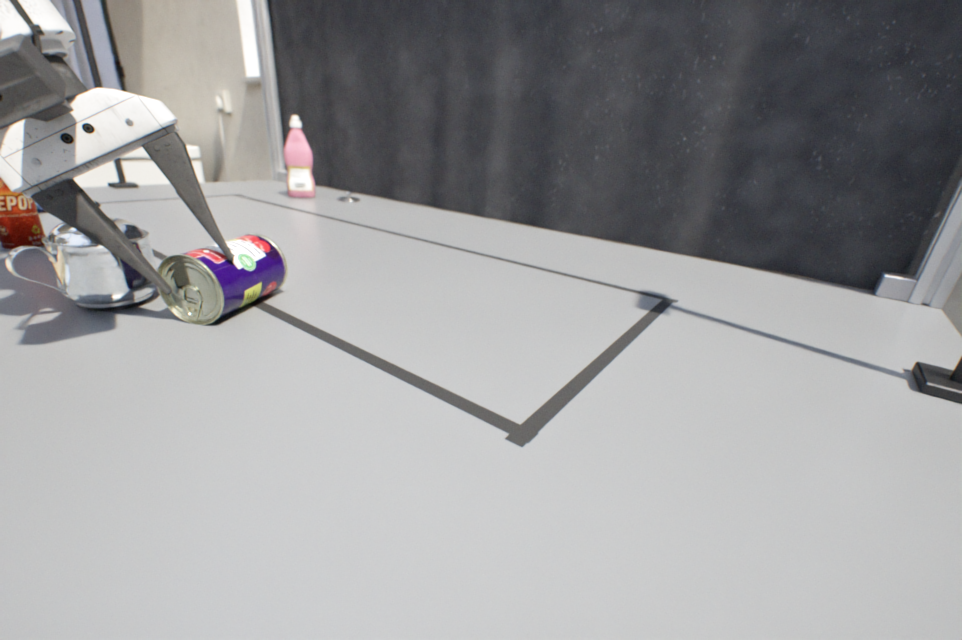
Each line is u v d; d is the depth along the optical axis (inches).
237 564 8.43
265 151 75.04
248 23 70.14
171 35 83.48
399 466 11.15
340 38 51.88
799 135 29.19
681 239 35.26
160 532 8.97
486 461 11.52
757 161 30.98
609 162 37.21
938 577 9.07
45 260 24.70
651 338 19.59
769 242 31.90
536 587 8.35
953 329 23.01
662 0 31.76
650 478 11.29
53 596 7.67
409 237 35.55
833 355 19.05
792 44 28.15
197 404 13.07
